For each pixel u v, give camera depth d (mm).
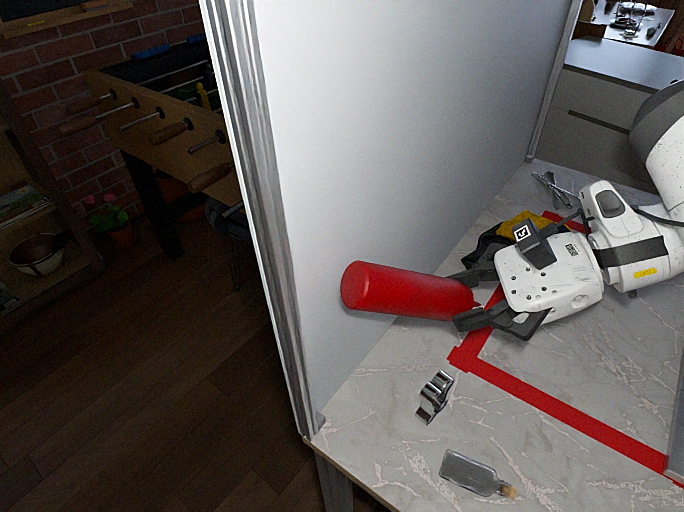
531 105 988
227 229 1586
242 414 1452
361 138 418
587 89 1702
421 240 707
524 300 457
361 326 637
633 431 599
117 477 1295
